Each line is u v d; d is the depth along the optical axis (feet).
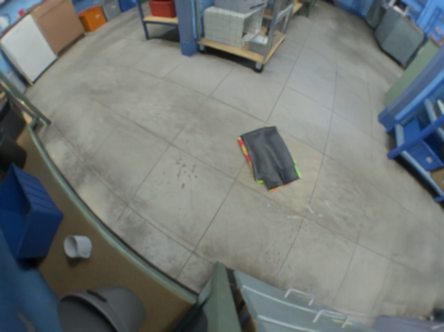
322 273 2.032
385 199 2.484
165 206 2.520
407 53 4.383
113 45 4.645
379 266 1.920
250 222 2.433
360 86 3.909
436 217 2.077
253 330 0.700
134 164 2.803
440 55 0.954
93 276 1.527
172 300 1.500
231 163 2.826
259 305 0.851
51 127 3.189
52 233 1.618
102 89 3.639
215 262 2.186
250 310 0.800
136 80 3.710
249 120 3.191
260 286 1.434
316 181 2.699
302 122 3.205
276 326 0.583
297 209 2.503
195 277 2.083
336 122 3.245
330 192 2.604
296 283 2.002
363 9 7.844
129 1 6.086
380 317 1.324
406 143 2.293
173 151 2.909
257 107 3.331
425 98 1.765
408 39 3.780
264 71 3.840
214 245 2.292
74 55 4.704
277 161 2.706
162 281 1.587
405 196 2.468
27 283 0.978
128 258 1.676
